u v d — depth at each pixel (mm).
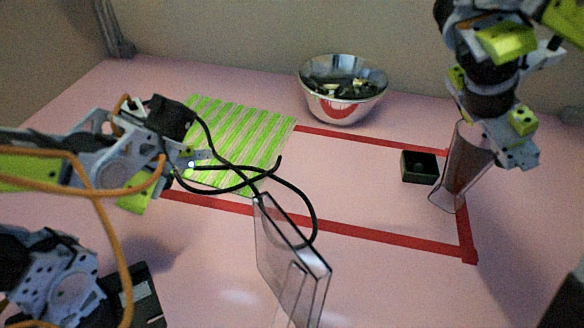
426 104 954
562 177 763
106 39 1052
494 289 566
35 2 809
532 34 319
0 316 508
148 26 1033
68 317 428
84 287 410
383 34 894
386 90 802
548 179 757
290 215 663
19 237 383
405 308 539
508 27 343
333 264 591
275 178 719
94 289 431
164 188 491
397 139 839
